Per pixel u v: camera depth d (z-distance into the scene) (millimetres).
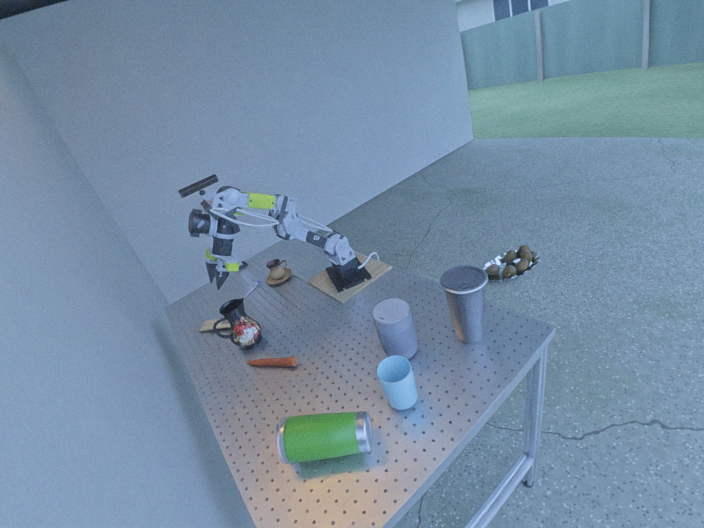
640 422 1152
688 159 2586
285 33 2942
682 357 1288
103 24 2188
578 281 1871
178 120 2646
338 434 603
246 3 2687
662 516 896
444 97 4313
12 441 261
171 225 2828
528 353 702
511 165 3632
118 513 342
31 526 222
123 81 2358
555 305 1781
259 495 619
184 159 2752
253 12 2739
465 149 4613
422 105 4125
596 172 2900
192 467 696
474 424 611
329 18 3138
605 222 2247
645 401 1206
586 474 1082
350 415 628
